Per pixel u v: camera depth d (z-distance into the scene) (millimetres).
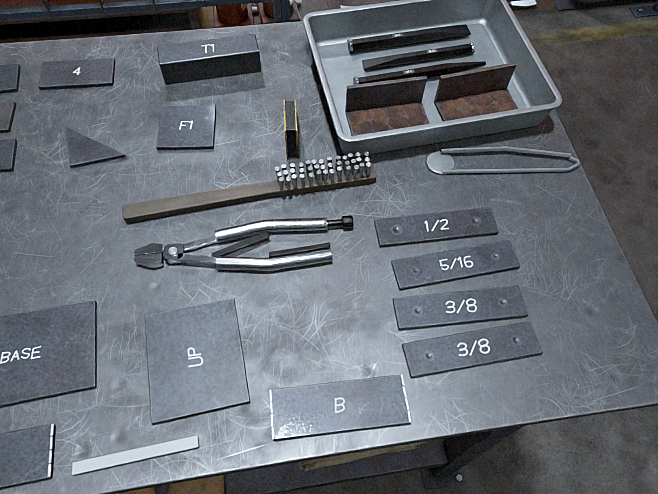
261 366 600
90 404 576
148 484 540
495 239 688
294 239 680
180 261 653
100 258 660
